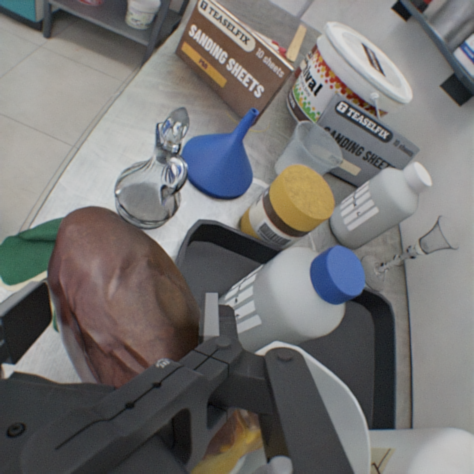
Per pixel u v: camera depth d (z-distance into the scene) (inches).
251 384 3.47
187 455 2.93
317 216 15.05
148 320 4.77
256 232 17.15
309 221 15.10
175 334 4.93
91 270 4.73
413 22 36.06
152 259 5.47
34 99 53.43
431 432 8.66
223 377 3.30
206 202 18.15
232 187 18.58
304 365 3.40
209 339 3.81
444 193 23.41
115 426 2.06
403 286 23.68
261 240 16.45
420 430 9.30
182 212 17.07
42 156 49.62
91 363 4.41
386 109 22.53
